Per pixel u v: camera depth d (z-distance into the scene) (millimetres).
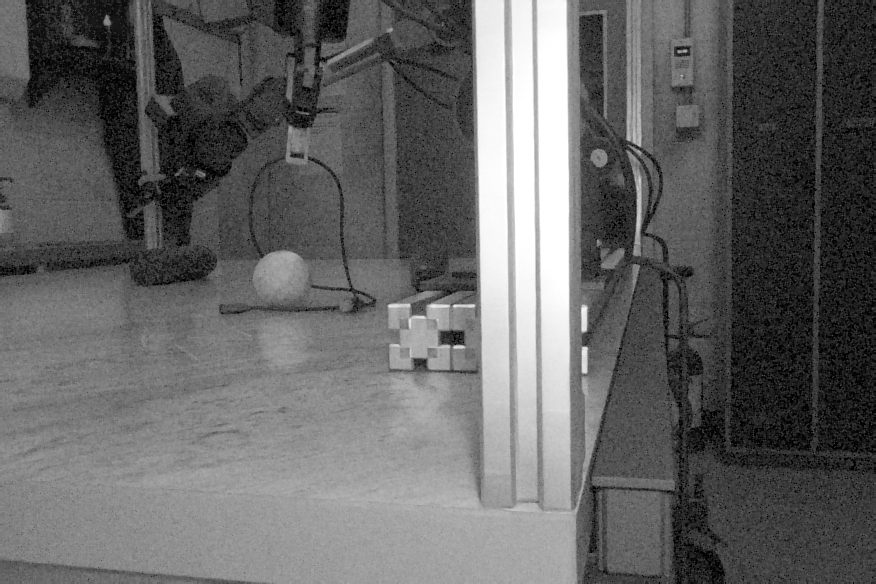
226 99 1165
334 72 1191
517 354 273
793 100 2969
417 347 512
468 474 310
